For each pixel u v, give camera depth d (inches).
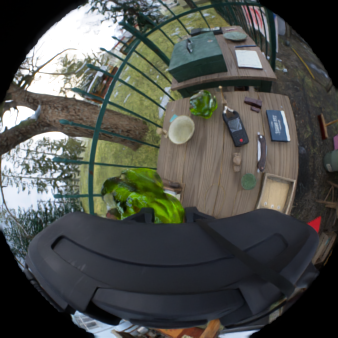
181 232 2.26
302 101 14.66
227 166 12.94
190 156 16.35
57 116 25.36
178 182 16.92
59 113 25.63
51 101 20.17
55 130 29.03
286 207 6.81
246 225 2.08
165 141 19.56
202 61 9.87
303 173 18.88
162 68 74.25
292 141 7.07
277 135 8.15
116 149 103.96
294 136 6.78
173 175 17.96
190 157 16.34
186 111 17.28
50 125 24.47
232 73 10.06
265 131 9.74
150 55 94.61
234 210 11.75
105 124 49.83
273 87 25.43
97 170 146.42
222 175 13.27
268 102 8.94
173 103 19.18
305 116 15.54
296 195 20.55
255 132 10.66
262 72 7.07
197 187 15.29
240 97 11.65
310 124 13.96
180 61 11.50
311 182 15.00
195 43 9.91
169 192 14.62
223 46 10.05
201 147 15.36
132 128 64.76
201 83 13.97
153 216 4.46
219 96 13.72
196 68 11.55
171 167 18.32
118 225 2.38
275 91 25.24
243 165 11.64
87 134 45.09
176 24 78.43
